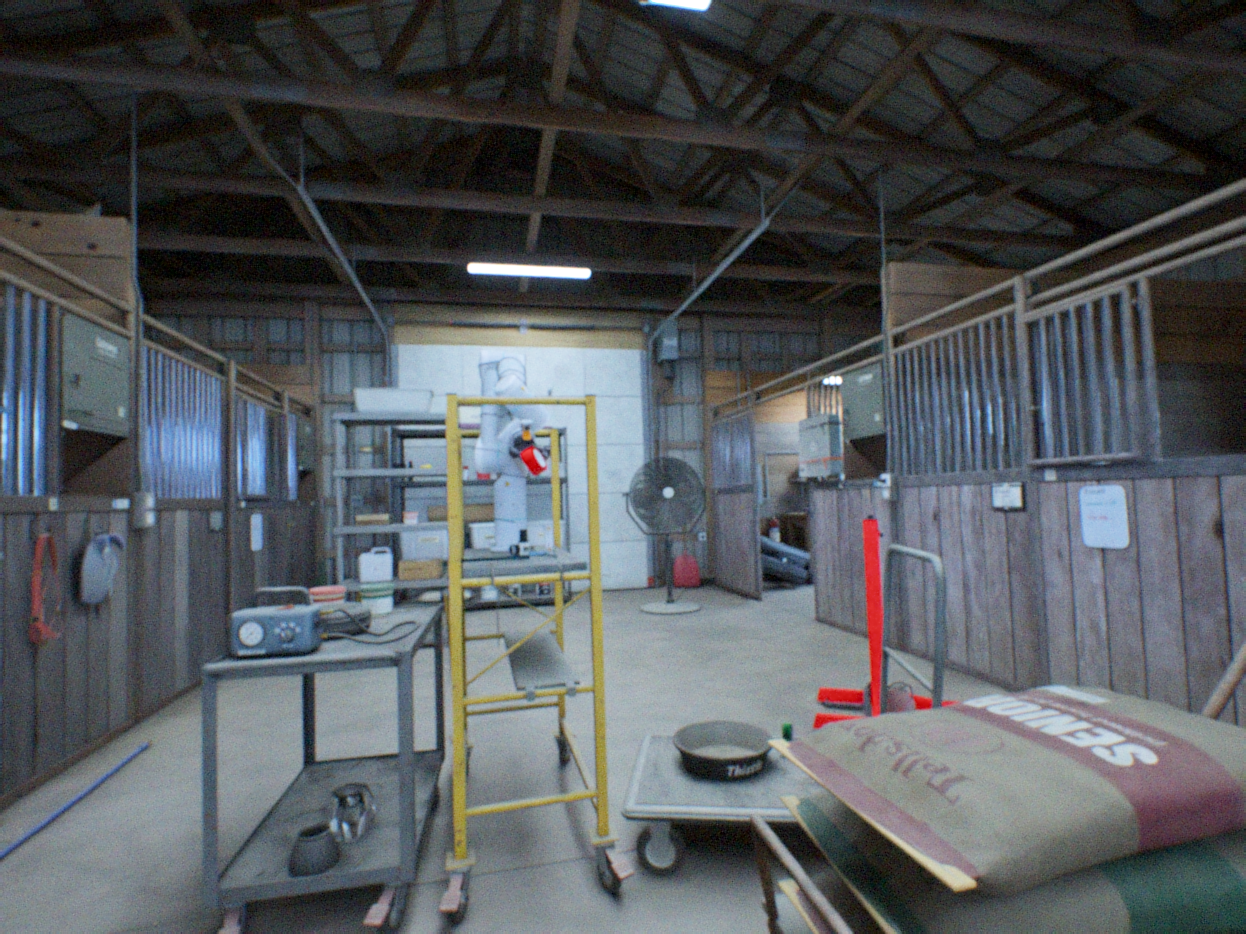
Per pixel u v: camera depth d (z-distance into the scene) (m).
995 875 0.731
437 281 7.388
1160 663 2.660
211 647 4.316
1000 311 3.512
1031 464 3.213
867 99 4.081
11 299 2.568
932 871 0.737
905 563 4.363
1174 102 4.961
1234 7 3.718
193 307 7.056
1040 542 3.220
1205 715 1.387
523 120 3.989
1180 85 4.041
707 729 2.273
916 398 4.228
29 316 2.835
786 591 7.293
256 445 4.967
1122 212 6.319
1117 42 3.508
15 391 2.810
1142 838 0.812
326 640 1.900
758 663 4.227
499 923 1.699
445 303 7.613
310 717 2.368
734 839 2.076
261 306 7.210
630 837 2.109
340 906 1.793
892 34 4.650
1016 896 0.826
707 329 8.285
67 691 2.844
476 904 1.782
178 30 3.311
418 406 5.099
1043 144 5.774
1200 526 2.497
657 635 5.185
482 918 1.721
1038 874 0.750
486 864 1.978
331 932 1.684
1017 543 3.442
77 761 2.894
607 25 5.815
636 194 8.214
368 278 7.554
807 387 5.655
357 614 1.957
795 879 0.981
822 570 5.459
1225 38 4.422
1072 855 0.772
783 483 8.377
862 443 4.962
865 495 4.817
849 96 5.872
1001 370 4.692
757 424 8.335
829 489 5.309
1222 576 2.427
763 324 8.576
